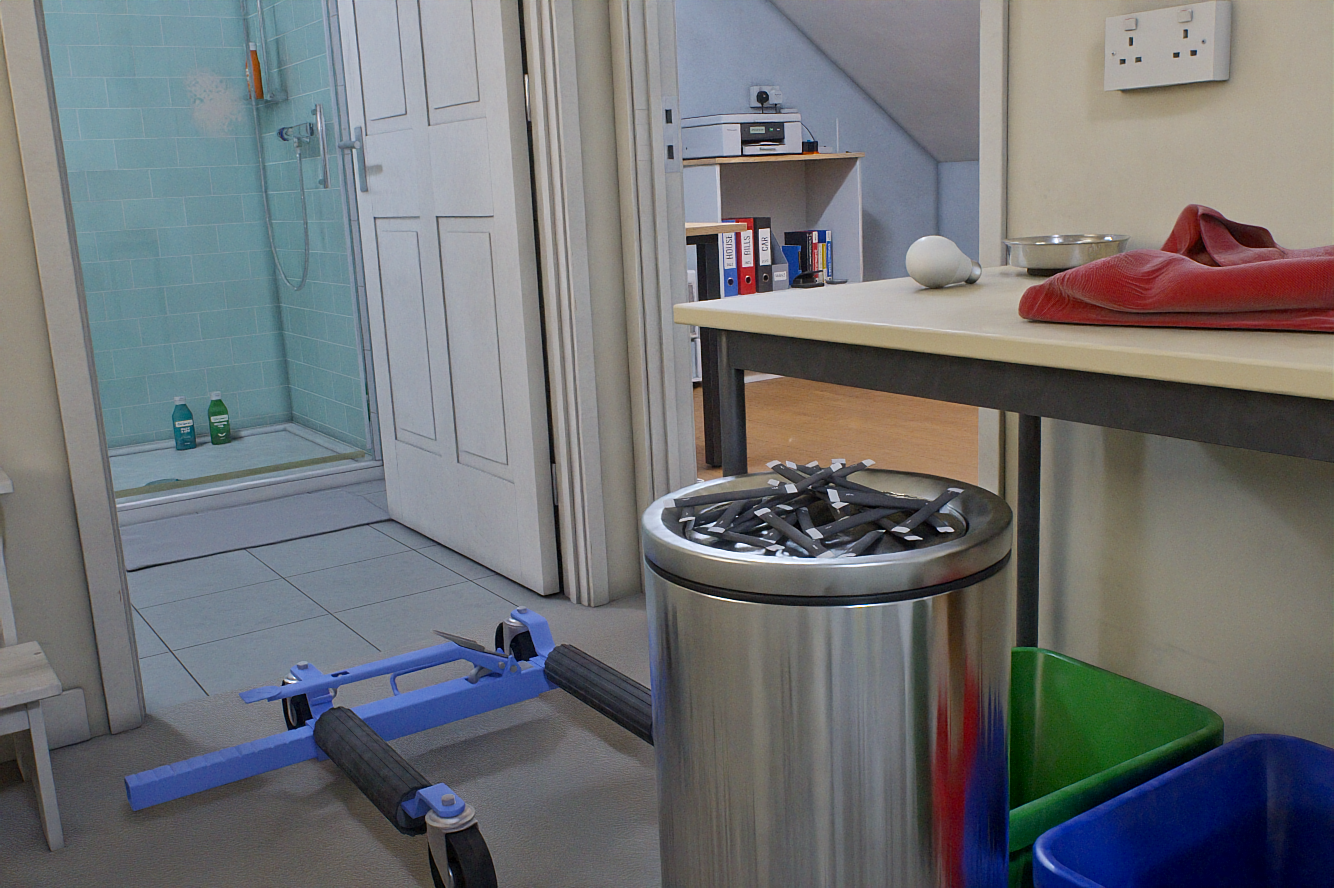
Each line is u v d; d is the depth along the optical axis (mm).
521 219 2539
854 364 1206
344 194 3734
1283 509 1468
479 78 2579
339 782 1908
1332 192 1362
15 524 2001
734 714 931
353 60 3115
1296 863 1349
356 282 3791
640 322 2548
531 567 2729
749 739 929
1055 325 1052
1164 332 978
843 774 913
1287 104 1388
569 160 2445
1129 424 958
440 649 1986
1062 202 1657
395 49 2897
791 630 896
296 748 1863
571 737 2022
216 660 2442
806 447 4064
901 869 934
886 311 1218
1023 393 1039
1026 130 1687
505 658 2051
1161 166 1528
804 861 933
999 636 958
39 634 2045
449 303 2882
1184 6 1437
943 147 6140
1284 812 1357
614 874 1616
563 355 2554
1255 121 1421
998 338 1011
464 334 2831
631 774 1886
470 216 2717
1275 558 1486
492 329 2707
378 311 3245
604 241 2532
